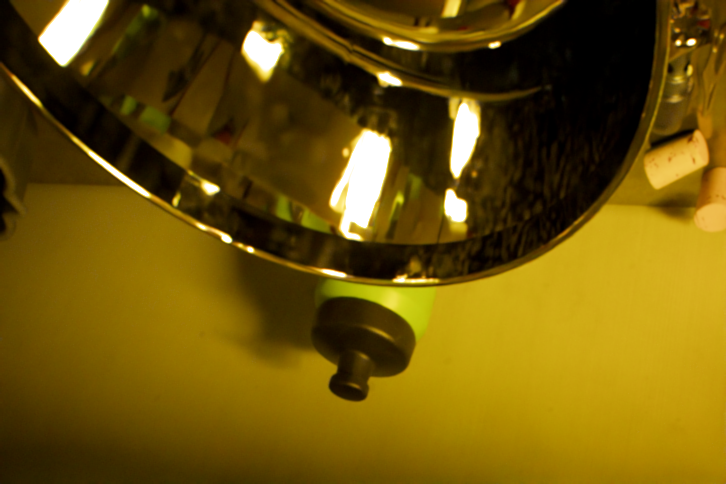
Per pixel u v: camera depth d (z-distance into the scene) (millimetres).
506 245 271
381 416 479
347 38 315
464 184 294
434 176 301
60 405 532
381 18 320
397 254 296
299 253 296
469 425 465
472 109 301
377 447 471
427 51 316
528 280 499
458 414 469
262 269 547
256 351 519
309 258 297
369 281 293
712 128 434
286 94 304
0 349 565
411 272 291
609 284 486
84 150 253
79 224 603
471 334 491
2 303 584
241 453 488
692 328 462
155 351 536
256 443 489
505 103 292
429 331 498
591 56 254
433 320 501
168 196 277
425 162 304
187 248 570
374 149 309
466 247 285
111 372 536
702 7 368
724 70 398
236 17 293
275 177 300
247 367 515
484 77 303
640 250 492
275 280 541
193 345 531
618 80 231
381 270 295
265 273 545
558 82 271
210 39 286
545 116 273
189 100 282
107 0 254
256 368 513
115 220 597
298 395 497
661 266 484
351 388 407
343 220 303
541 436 452
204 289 550
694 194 485
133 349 540
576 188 247
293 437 485
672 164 439
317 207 303
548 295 491
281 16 304
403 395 482
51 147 582
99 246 588
